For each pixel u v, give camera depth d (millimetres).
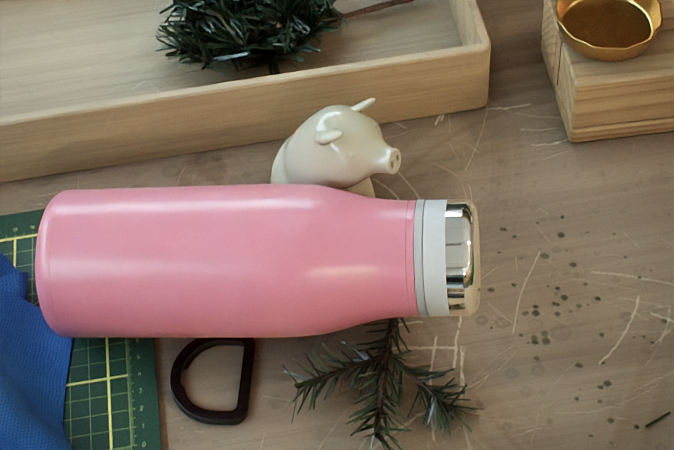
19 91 828
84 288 649
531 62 825
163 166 785
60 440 639
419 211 638
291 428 657
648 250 719
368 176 672
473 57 772
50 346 694
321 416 660
